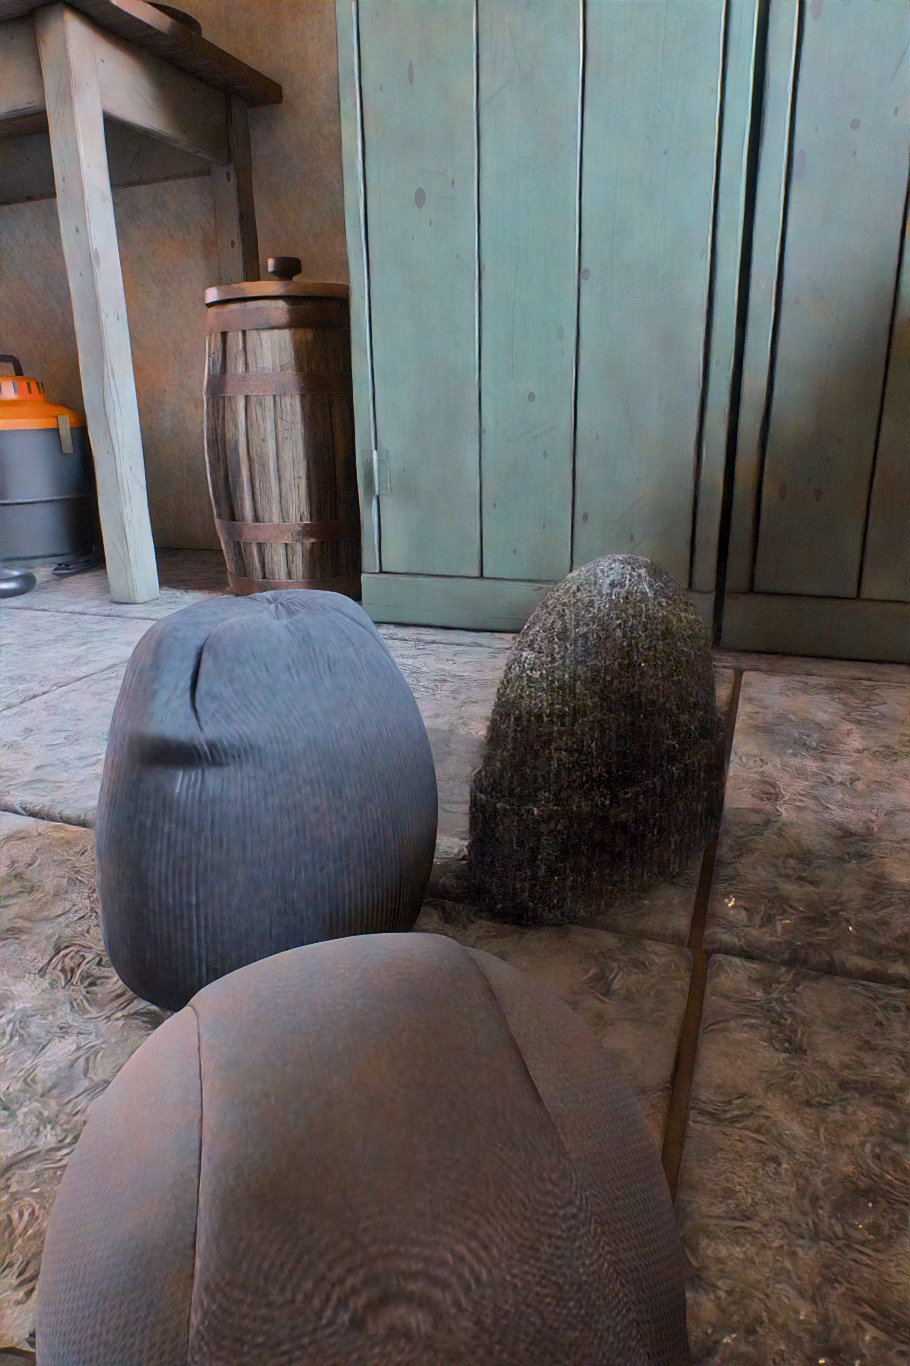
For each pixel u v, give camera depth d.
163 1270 0.169
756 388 0.897
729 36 0.814
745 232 0.914
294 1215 0.169
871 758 0.689
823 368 0.870
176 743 0.376
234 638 0.382
